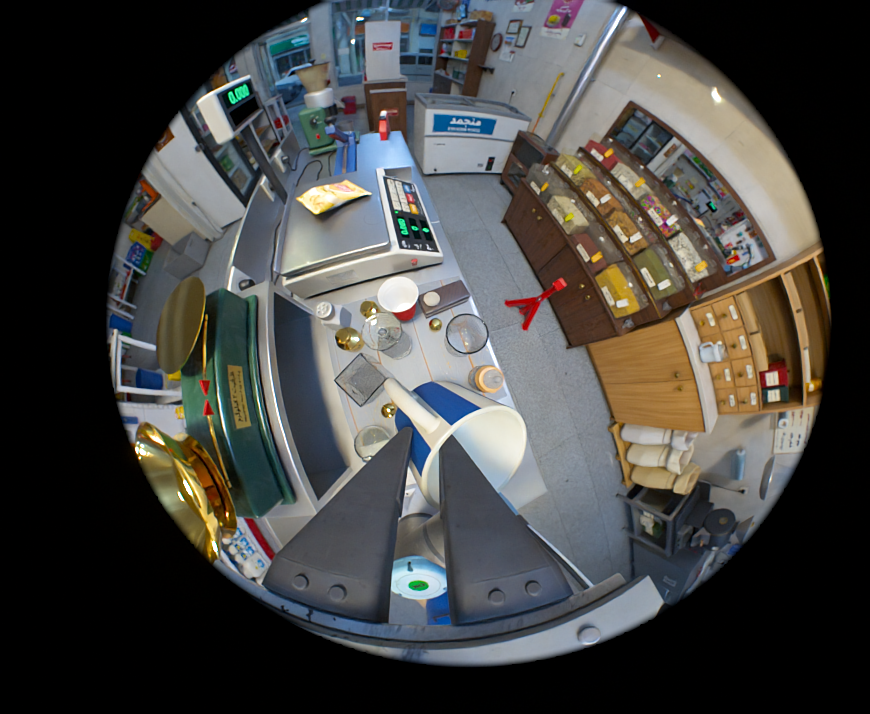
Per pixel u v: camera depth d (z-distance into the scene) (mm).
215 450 86
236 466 101
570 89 908
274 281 392
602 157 954
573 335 1387
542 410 1299
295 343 368
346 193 349
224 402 124
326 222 348
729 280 592
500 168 2019
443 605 364
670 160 647
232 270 264
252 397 174
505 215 1720
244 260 311
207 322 138
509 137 1599
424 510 245
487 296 1513
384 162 540
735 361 522
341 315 361
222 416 115
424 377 409
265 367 205
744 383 460
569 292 1306
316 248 324
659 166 734
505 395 430
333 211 361
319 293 419
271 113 1282
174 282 828
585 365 1495
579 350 1529
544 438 1230
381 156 551
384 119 586
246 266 318
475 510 52
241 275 292
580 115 1012
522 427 124
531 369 1388
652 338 917
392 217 423
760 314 429
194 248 856
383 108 1302
